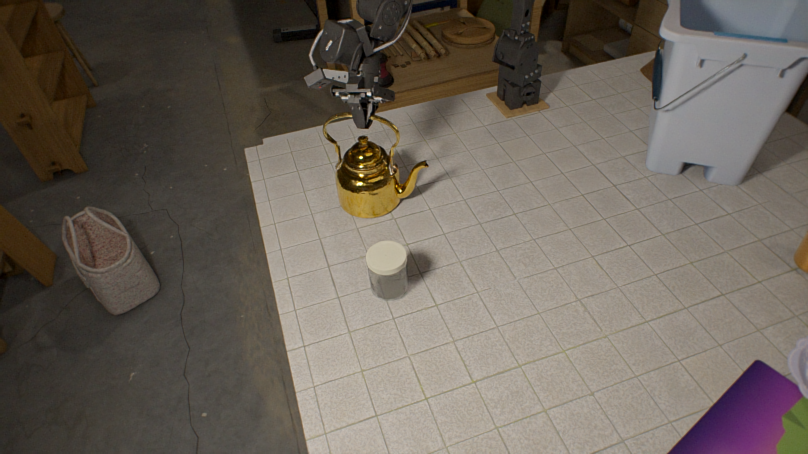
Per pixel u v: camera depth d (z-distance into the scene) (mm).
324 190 1198
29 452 1576
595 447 754
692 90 988
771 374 818
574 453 750
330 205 1160
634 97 1415
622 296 944
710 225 1059
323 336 914
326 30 937
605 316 915
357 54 949
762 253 999
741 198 1111
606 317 913
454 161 1252
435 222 1105
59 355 1822
